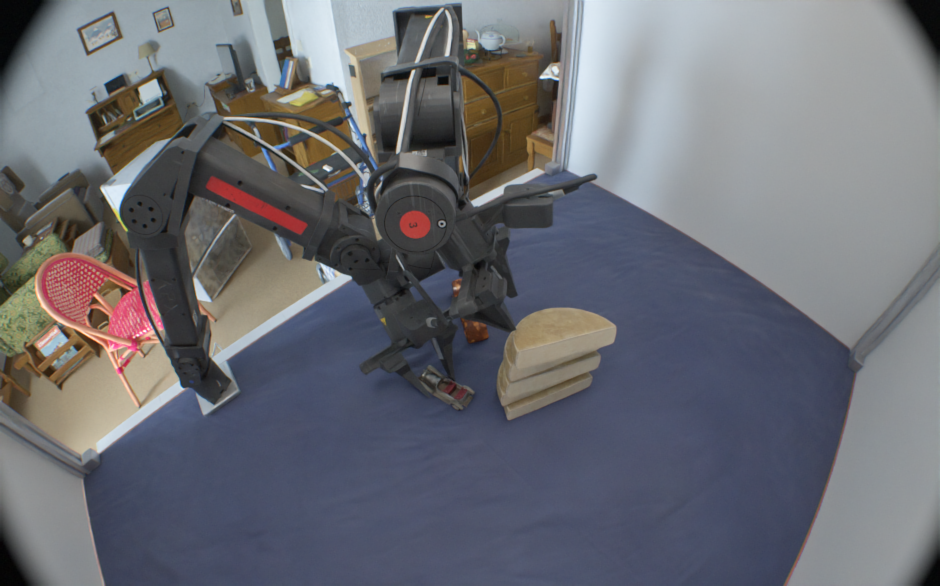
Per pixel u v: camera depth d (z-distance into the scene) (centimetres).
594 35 68.7
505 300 68.5
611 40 66.7
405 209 28.4
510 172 270.5
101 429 137.1
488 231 38.6
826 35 35.0
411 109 27.9
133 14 226.9
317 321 66.4
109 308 134.3
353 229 42.2
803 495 40.7
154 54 271.0
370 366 51.1
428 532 43.3
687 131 66.6
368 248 44.8
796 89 44.5
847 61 34.7
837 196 47.8
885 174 38.4
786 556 35.4
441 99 28.7
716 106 58.6
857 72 34.3
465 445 51.3
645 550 40.0
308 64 208.9
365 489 47.0
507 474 48.3
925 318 35.0
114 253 190.0
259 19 242.2
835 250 52.5
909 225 37.9
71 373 158.8
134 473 45.1
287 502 45.2
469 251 37.5
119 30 224.9
